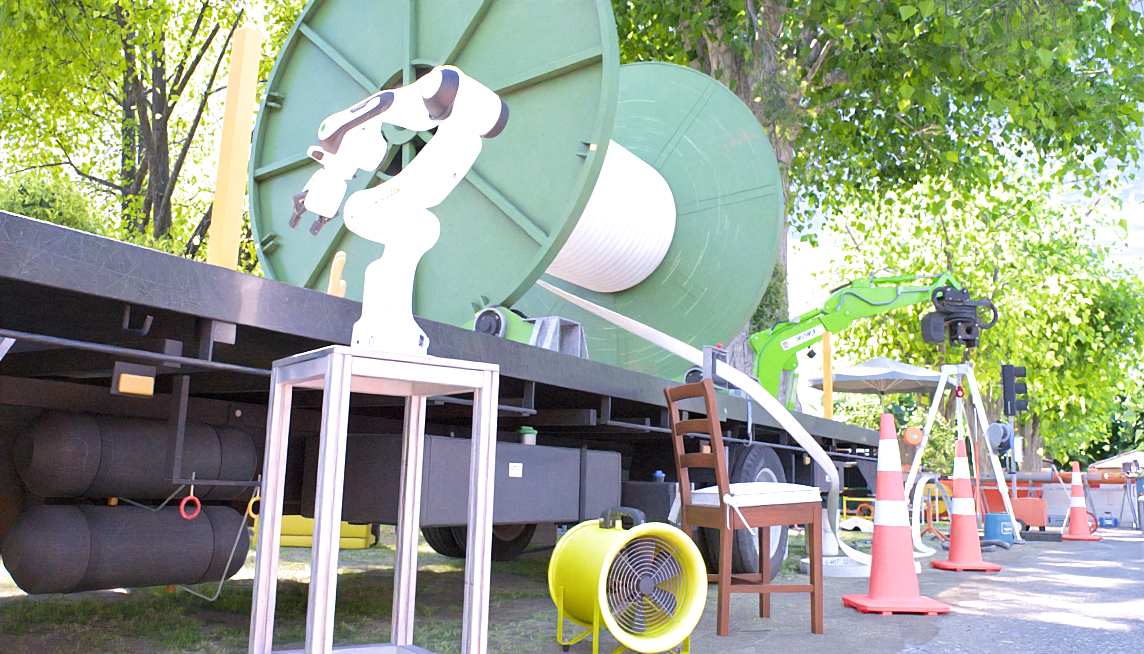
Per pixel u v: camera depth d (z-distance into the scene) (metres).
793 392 9.873
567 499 3.480
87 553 2.153
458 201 4.204
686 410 4.085
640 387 3.717
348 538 6.383
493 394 1.998
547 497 3.365
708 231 5.767
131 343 2.044
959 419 10.398
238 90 2.147
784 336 9.877
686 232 5.851
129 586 2.303
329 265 4.605
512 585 4.622
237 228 2.115
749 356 13.043
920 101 13.731
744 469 4.843
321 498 1.743
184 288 1.948
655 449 4.962
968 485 6.300
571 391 3.891
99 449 2.204
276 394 2.060
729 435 4.653
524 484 3.246
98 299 2.097
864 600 4.032
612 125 3.814
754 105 13.728
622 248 5.519
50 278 1.698
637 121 6.208
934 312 10.173
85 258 1.761
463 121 2.002
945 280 10.289
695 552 2.769
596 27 3.950
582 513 3.555
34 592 2.105
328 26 4.961
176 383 2.150
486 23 4.313
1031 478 14.349
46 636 2.715
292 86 5.038
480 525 1.934
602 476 3.717
